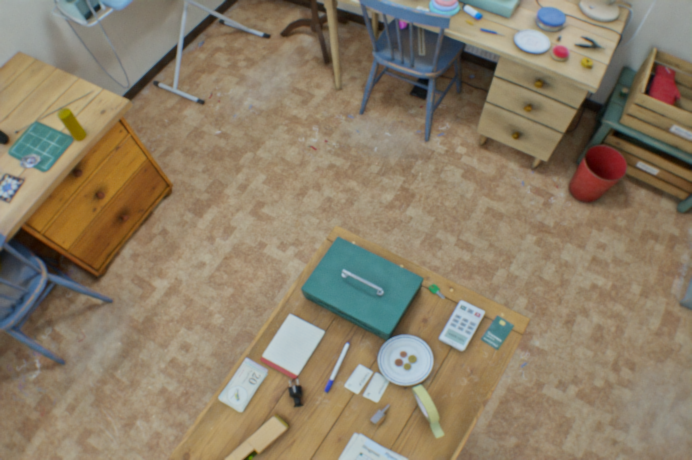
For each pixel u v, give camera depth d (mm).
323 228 2260
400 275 1232
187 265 2216
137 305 2140
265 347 1257
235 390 1204
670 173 2040
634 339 1931
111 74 2482
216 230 2288
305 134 2506
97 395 1960
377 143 2455
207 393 1949
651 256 2094
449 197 2294
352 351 1240
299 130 2520
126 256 2254
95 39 2264
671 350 1894
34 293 1716
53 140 1643
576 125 2312
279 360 1231
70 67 2221
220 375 1981
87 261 2037
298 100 2612
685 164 2202
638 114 1857
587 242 2148
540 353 1940
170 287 2171
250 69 2742
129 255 2255
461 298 1285
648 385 1839
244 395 1197
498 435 1806
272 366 1224
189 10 2733
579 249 2135
